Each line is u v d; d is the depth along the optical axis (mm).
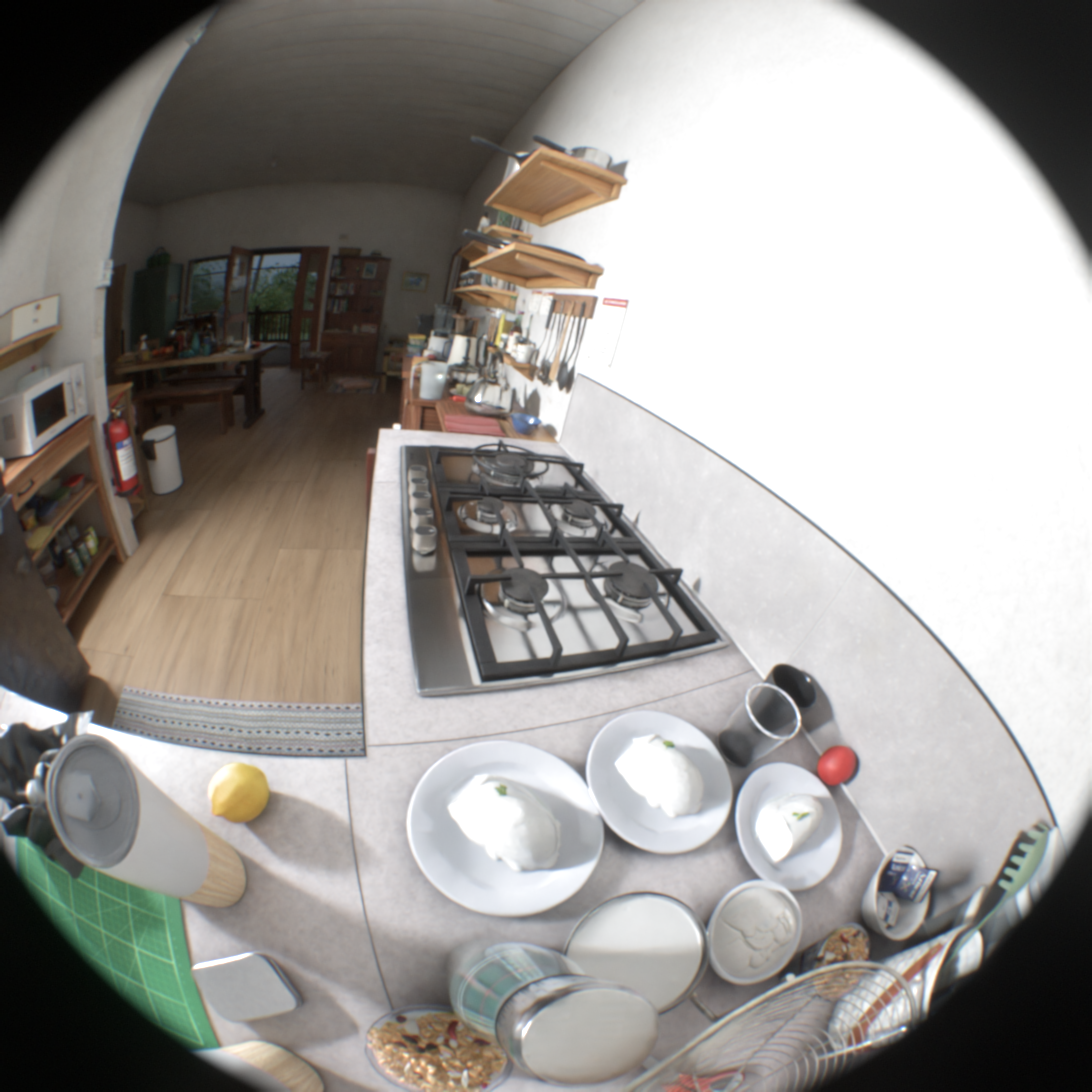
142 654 966
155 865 74
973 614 239
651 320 836
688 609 656
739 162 474
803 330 466
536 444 1242
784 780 368
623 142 827
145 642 1015
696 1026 108
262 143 1829
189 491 1937
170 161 1253
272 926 144
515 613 543
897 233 252
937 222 178
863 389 387
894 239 262
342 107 1563
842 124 221
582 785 341
